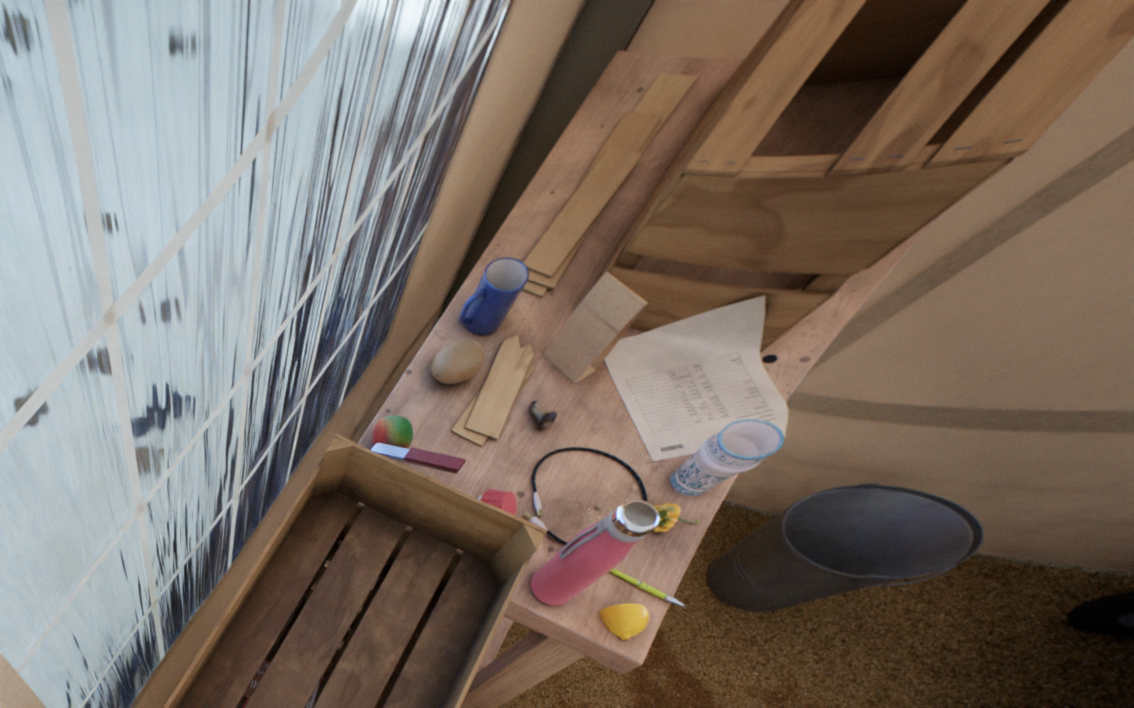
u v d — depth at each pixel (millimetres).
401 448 1046
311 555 879
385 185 950
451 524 852
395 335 1662
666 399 1239
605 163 1420
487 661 1707
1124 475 1926
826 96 1441
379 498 882
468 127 1229
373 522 900
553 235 1367
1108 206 1626
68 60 377
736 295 1215
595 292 1172
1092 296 1705
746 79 1185
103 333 513
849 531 1974
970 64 1133
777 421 1219
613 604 1088
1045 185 1613
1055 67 1116
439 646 833
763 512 2173
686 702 1939
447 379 1217
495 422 1210
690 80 1479
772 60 1175
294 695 804
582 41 1568
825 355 1828
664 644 2005
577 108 1621
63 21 368
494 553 856
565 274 1351
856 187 1111
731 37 1560
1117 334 1742
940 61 1140
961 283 1708
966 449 1922
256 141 577
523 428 1217
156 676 1281
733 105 1158
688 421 1221
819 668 1985
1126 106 1556
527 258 1348
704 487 1140
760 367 1257
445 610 852
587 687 1949
